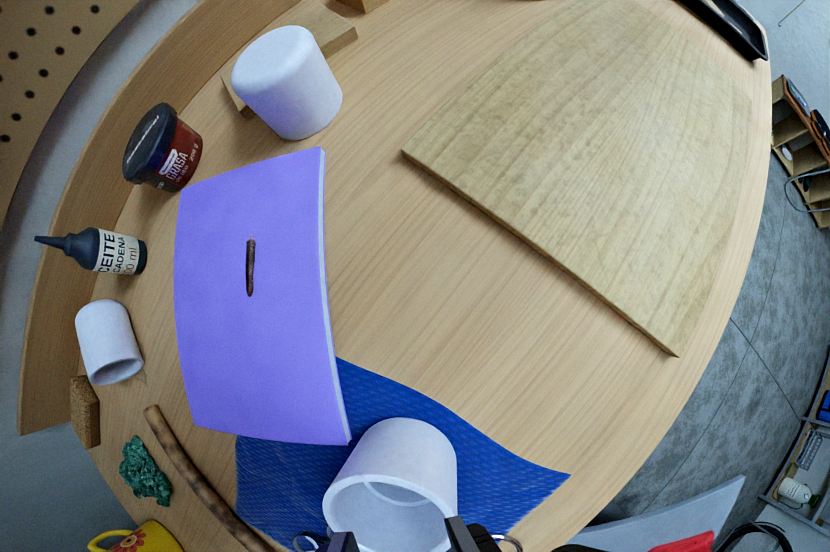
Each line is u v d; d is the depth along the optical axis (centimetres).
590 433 17.8
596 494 16.9
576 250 18.5
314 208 17.6
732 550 87.1
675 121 21.3
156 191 17.5
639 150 20.2
